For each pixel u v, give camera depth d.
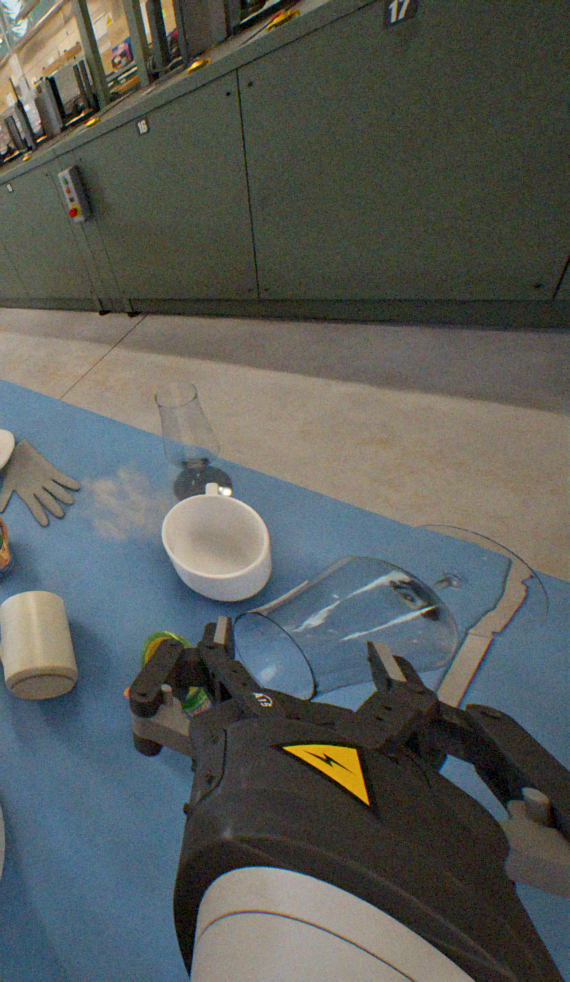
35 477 0.714
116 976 0.284
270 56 0.955
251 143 1.108
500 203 0.846
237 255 1.368
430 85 0.806
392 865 0.078
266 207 1.193
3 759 0.418
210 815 0.101
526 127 0.756
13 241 2.351
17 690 0.415
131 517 0.554
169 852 0.314
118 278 1.895
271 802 0.094
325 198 1.069
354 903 0.076
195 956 0.084
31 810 0.376
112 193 1.578
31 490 0.694
